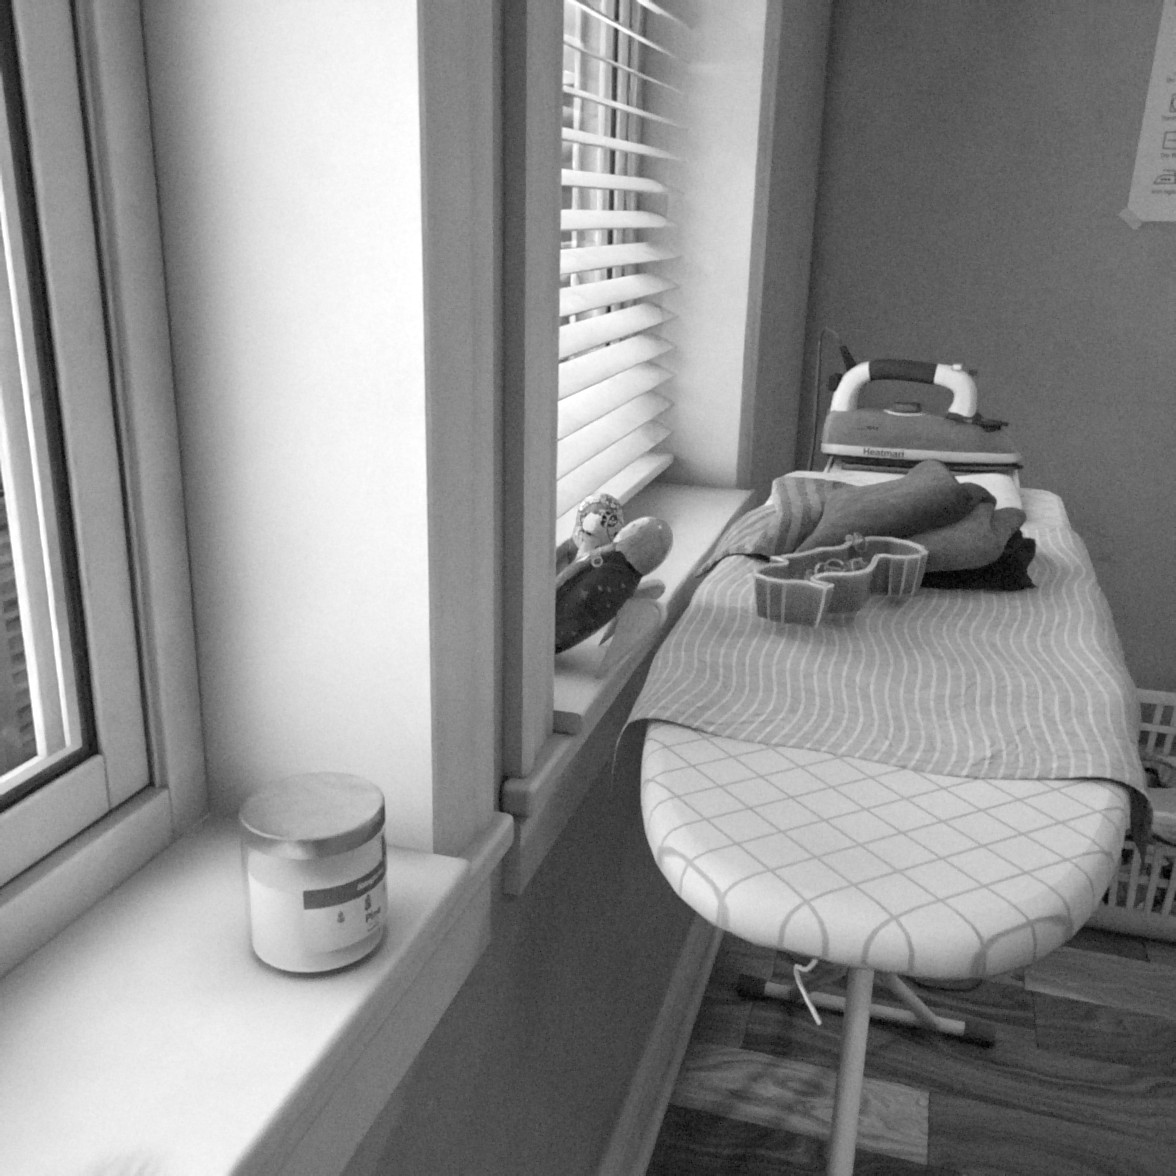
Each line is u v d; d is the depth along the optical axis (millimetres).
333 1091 634
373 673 762
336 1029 620
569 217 1303
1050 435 2514
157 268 714
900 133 2434
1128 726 864
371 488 725
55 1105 566
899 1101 1742
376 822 657
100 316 689
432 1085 862
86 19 648
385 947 688
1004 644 1024
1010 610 1112
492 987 972
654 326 1804
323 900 642
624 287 1546
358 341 699
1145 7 2256
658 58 1695
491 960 962
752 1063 1810
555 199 880
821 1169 1616
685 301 1780
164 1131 551
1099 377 2456
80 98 657
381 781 784
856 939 624
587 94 1304
